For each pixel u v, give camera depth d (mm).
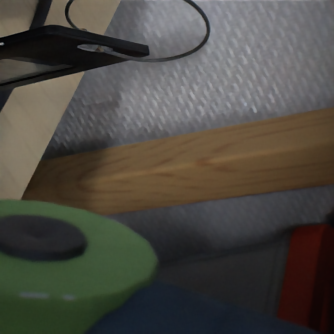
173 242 715
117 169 626
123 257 54
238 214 675
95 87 646
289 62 582
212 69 605
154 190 616
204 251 710
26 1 378
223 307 51
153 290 52
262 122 592
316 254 546
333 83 581
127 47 271
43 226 56
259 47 583
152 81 627
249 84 602
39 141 363
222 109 622
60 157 673
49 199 655
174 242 714
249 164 576
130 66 625
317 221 654
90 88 648
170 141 623
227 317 50
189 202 612
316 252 547
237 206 670
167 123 645
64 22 399
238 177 585
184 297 51
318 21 558
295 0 555
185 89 622
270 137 575
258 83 599
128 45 272
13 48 251
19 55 261
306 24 562
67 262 53
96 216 61
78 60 279
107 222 60
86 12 416
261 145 573
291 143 561
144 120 650
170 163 602
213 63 601
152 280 53
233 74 602
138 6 594
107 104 652
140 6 593
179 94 626
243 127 597
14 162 347
